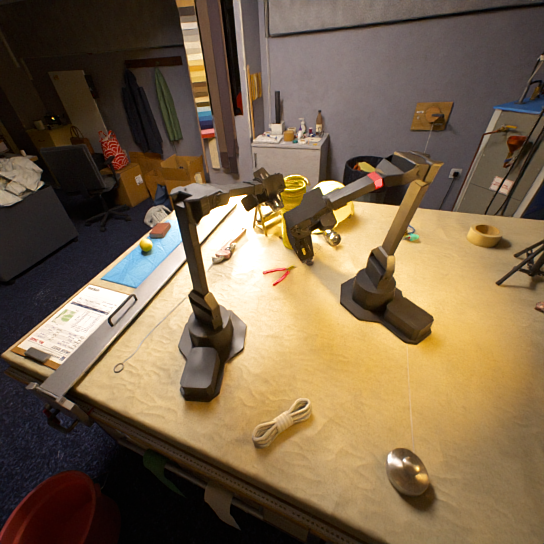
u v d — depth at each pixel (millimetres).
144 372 773
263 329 855
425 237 1150
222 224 1359
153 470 812
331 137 2694
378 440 602
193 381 681
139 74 3043
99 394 733
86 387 751
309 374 731
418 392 673
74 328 912
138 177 3482
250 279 1035
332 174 2911
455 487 534
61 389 729
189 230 594
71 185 2746
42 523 1083
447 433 602
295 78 2505
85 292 1046
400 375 709
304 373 735
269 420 651
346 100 2460
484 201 2052
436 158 2471
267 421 649
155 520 1174
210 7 2034
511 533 484
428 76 2164
